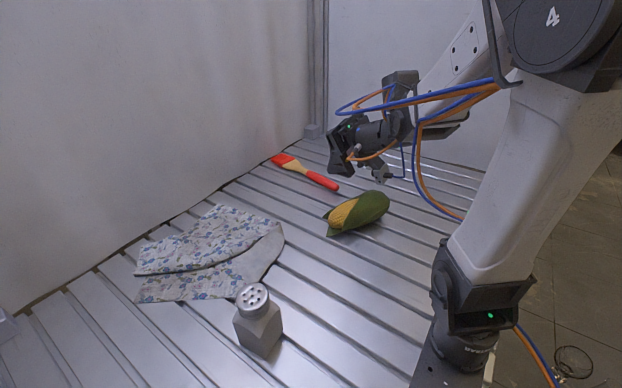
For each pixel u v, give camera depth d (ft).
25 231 1.318
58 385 1.127
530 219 0.731
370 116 2.725
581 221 5.958
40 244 1.381
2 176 1.193
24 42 1.136
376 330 1.283
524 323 4.185
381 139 1.600
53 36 1.201
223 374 1.148
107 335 1.292
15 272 1.347
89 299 1.445
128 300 1.479
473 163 2.399
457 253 0.953
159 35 1.521
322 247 1.704
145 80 1.530
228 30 1.861
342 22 2.434
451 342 1.068
